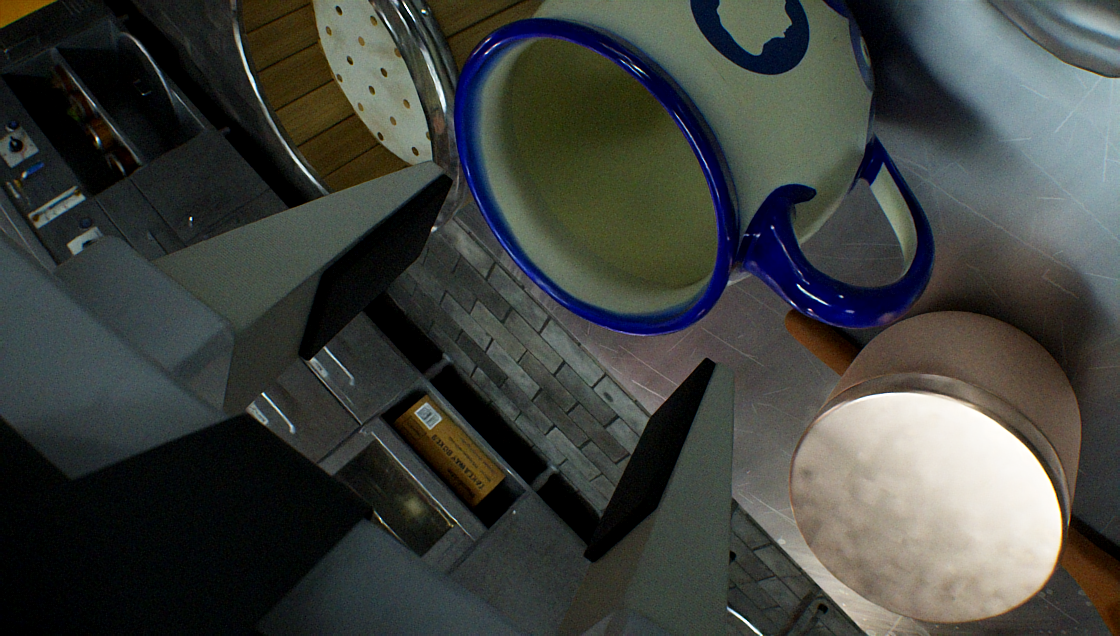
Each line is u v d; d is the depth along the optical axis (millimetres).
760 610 2177
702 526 96
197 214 2339
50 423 50
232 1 275
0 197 2177
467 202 289
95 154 2750
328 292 98
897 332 214
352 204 105
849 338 257
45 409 51
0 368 51
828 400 206
